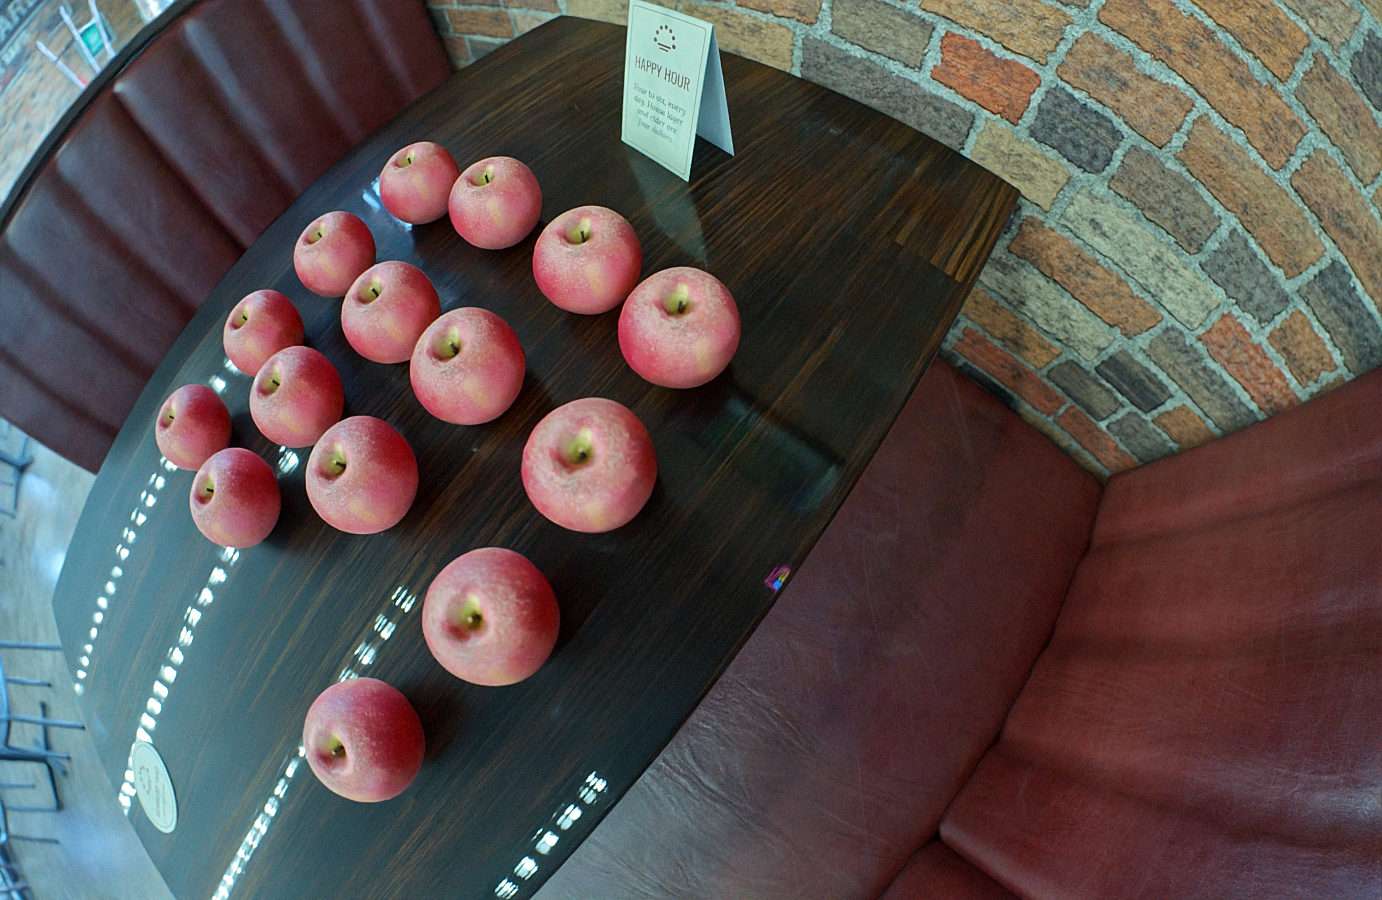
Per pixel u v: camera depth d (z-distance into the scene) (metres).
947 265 0.390
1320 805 0.090
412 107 0.497
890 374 0.355
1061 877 0.272
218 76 0.410
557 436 0.262
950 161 0.439
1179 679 0.301
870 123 0.456
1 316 0.215
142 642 0.283
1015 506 0.631
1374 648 0.104
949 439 0.661
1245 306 0.303
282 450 0.344
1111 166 0.331
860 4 0.364
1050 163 0.382
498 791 0.268
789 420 0.344
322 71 0.573
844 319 0.370
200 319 0.401
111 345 0.480
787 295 0.377
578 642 0.300
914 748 0.533
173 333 0.598
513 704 0.287
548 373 0.358
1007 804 0.402
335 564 0.314
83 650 0.270
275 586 0.307
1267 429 0.319
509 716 0.284
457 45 0.755
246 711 0.274
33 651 0.857
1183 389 0.441
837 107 0.465
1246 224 0.248
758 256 0.390
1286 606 0.218
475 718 0.283
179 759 0.250
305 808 0.253
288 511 0.327
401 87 0.735
